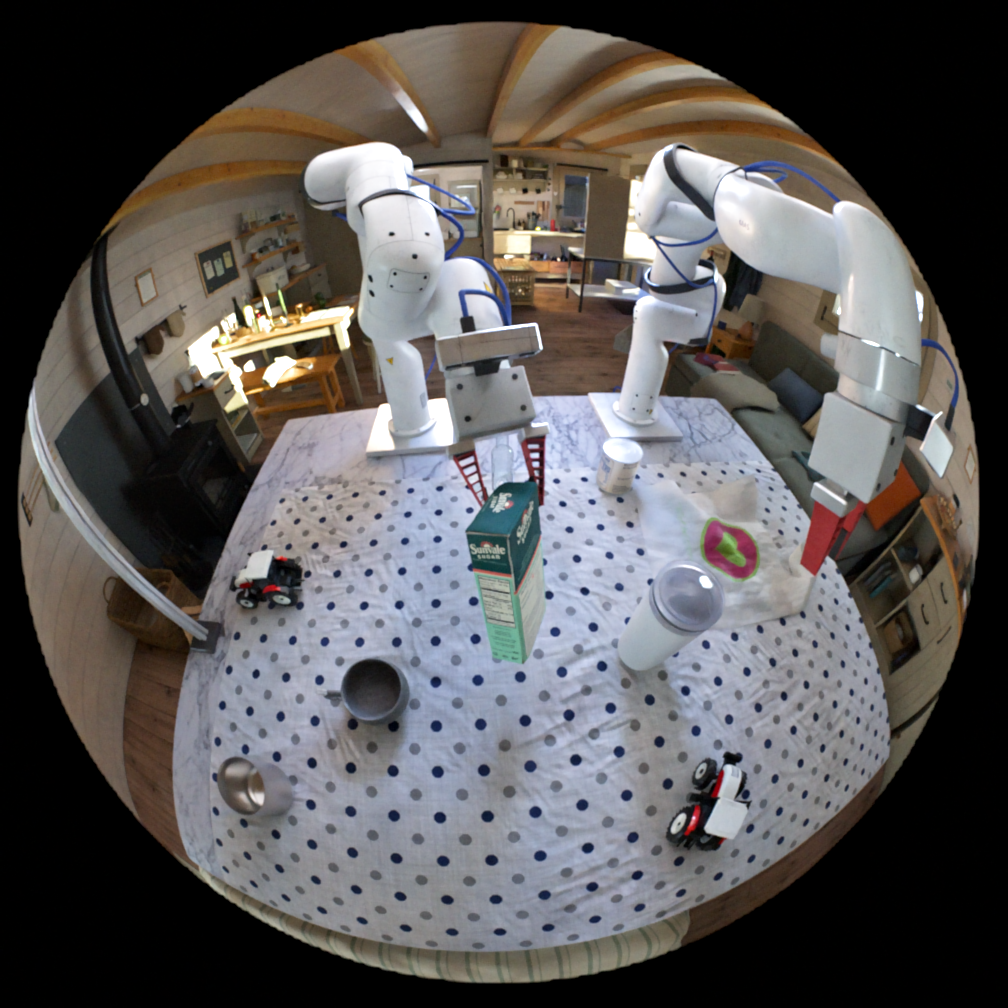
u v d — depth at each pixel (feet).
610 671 1.541
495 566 0.956
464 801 1.154
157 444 4.187
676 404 3.128
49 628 1.551
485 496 1.131
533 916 0.752
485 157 8.978
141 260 3.343
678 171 0.857
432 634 1.689
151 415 3.922
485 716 1.417
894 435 0.410
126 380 3.234
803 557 0.726
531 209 15.146
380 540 2.083
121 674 3.337
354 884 0.819
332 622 1.713
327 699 1.433
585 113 6.469
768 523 2.119
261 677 1.468
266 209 7.509
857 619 1.525
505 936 0.663
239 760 0.998
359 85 2.359
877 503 3.855
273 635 1.636
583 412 2.986
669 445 2.691
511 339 0.930
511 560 0.931
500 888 0.869
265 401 9.241
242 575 1.651
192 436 4.679
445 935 0.656
